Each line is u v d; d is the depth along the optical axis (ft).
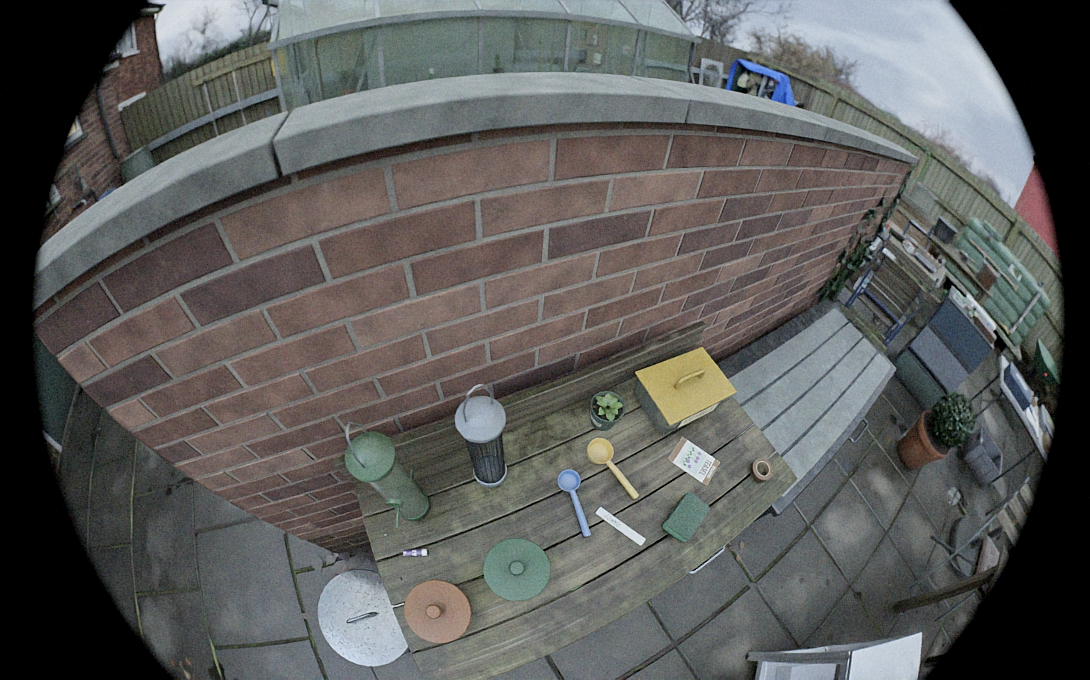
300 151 0.968
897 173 4.128
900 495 4.562
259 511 2.378
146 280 0.906
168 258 0.932
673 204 2.190
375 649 2.287
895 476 4.867
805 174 2.674
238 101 9.443
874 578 3.559
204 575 3.015
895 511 4.352
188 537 3.317
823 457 3.299
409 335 1.940
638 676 3.097
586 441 2.666
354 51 10.792
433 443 2.323
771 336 4.586
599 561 2.050
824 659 1.905
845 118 14.783
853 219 4.194
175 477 3.912
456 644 1.603
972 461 4.557
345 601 2.563
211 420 1.542
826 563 3.945
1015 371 3.419
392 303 1.737
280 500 2.431
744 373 4.089
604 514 2.266
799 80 16.328
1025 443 4.676
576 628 1.733
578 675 3.127
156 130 7.669
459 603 1.602
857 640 2.865
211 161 0.813
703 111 1.624
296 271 1.336
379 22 4.656
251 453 1.897
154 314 1.006
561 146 1.551
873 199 4.180
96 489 2.954
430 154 1.314
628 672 3.154
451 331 2.067
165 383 1.229
